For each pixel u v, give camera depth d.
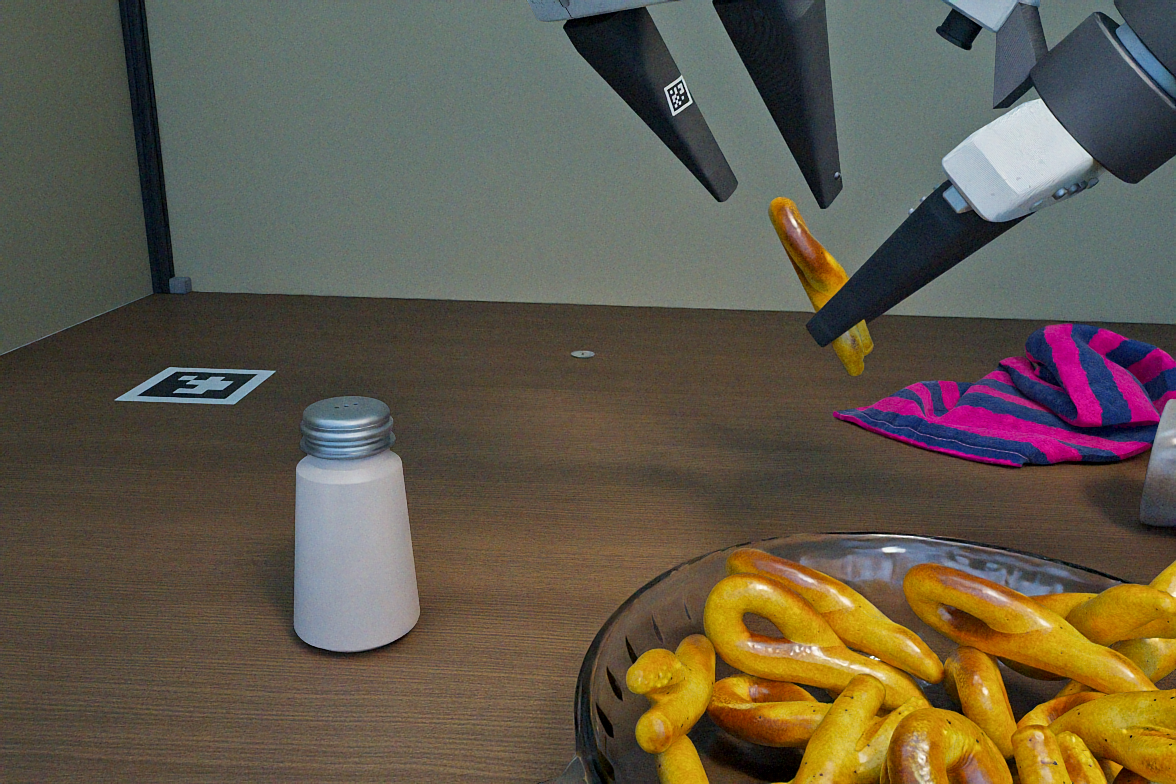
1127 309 1.115
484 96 1.073
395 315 1.060
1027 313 1.122
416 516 0.560
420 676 0.407
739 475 0.634
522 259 1.127
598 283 1.132
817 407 0.780
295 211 1.121
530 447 0.674
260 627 0.441
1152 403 0.684
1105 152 0.354
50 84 0.925
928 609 0.371
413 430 0.702
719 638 0.358
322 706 0.385
